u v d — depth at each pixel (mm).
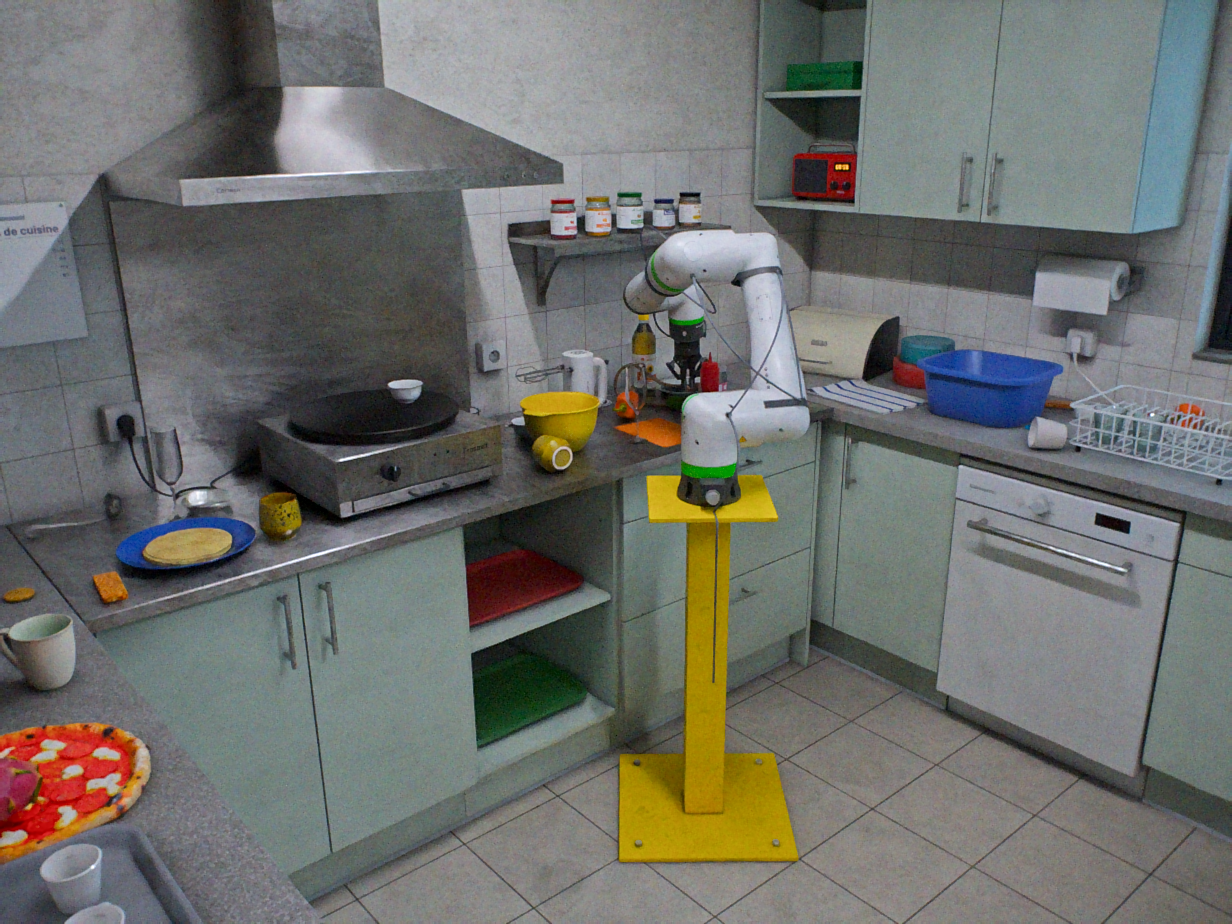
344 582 2241
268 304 2568
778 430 2425
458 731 2556
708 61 3338
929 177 3074
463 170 2299
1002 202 2919
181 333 2448
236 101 2290
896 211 3185
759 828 2682
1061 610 2766
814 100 3660
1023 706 2921
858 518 3243
